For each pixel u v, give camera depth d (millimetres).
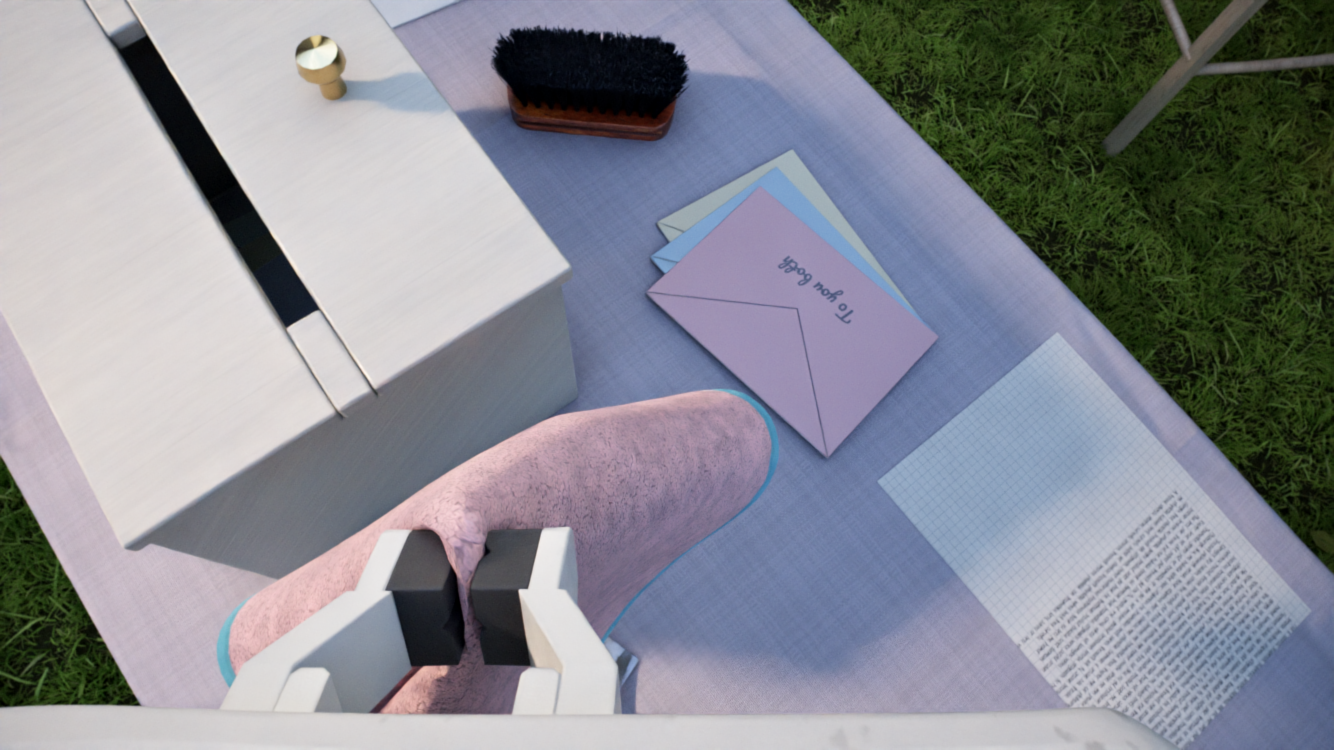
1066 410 568
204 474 332
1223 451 1355
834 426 549
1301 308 1436
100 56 390
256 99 387
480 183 379
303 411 342
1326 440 1375
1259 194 1522
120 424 336
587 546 196
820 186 610
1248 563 542
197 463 333
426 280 363
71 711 109
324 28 401
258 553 425
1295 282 1467
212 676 486
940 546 535
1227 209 1491
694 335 563
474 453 511
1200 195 1496
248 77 390
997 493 548
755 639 511
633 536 222
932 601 524
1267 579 539
